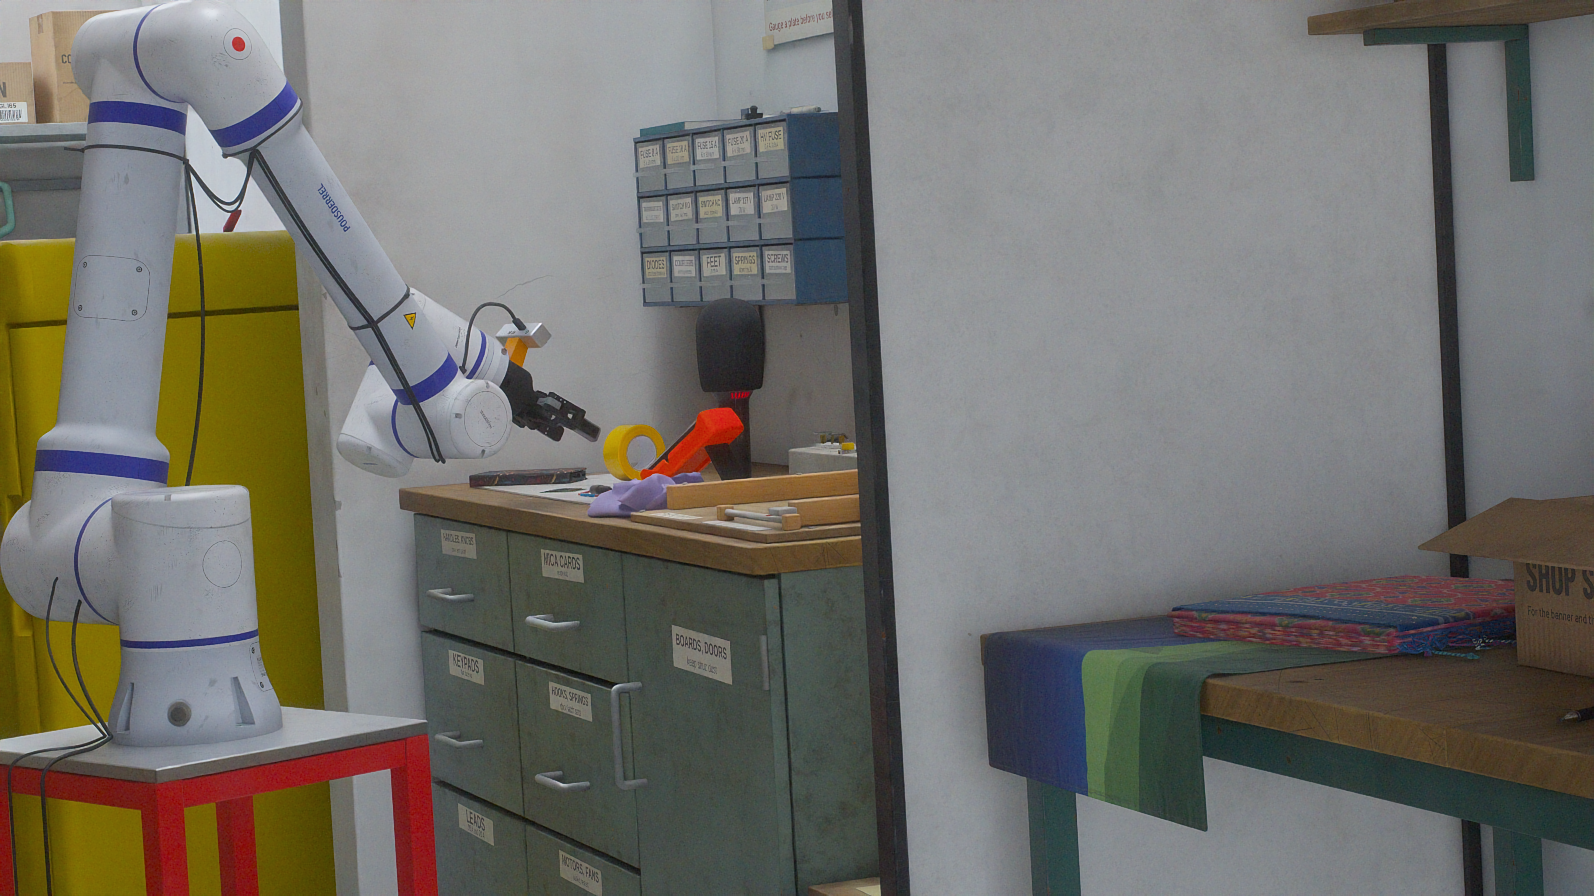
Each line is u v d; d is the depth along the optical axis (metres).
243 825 4.076
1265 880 3.256
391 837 4.981
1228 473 3.224
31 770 3.741
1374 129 3.274
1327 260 3.259
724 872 3.814
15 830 5.408
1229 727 2.683
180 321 5.484
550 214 5.044
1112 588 3.179
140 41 3.907
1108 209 3.163
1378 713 2.416
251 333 5.609
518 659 4.516
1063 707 2.872
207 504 3.751
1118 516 3.179
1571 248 3.125
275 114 3.908
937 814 3.116
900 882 3.091
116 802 3.624
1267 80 3.226
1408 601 2.863
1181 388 3.201
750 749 3.707
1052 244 3.142
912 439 3.092
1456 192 3.294
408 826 3.817
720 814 3.812
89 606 3.856
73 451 3.890
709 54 5.135
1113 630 2.998
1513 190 3.204
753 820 3.715
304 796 5.678
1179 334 3.198
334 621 4.985
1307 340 3.253
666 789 3.977
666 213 4.913
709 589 3.790
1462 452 3.314
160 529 3.741
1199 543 3.214
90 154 3.957
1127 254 3.173
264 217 7.953
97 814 5.316
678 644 3.899
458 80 4.981
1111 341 3.170
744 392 4.516
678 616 3.893
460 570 4.718
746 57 5.013
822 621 3.656
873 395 3.063
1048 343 3.144
